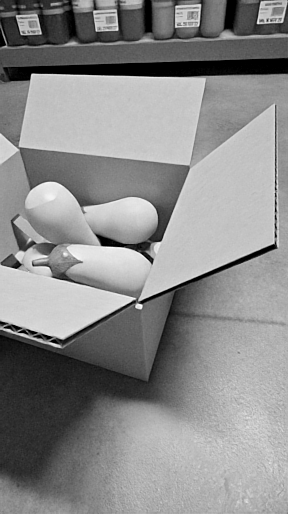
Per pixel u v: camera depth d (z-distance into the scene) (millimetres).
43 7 1246
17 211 529
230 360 391
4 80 1452
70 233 421
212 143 848
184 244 268
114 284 403
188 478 304
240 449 320
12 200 511
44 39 1347
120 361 358
